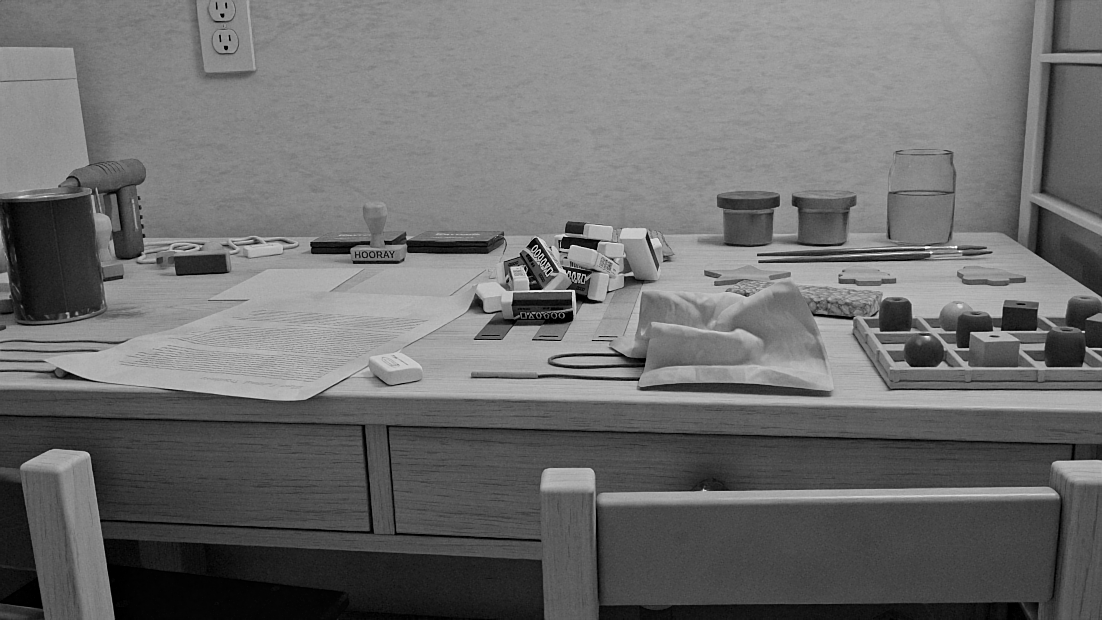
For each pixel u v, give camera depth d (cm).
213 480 73.0
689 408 61.8
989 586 51.7
